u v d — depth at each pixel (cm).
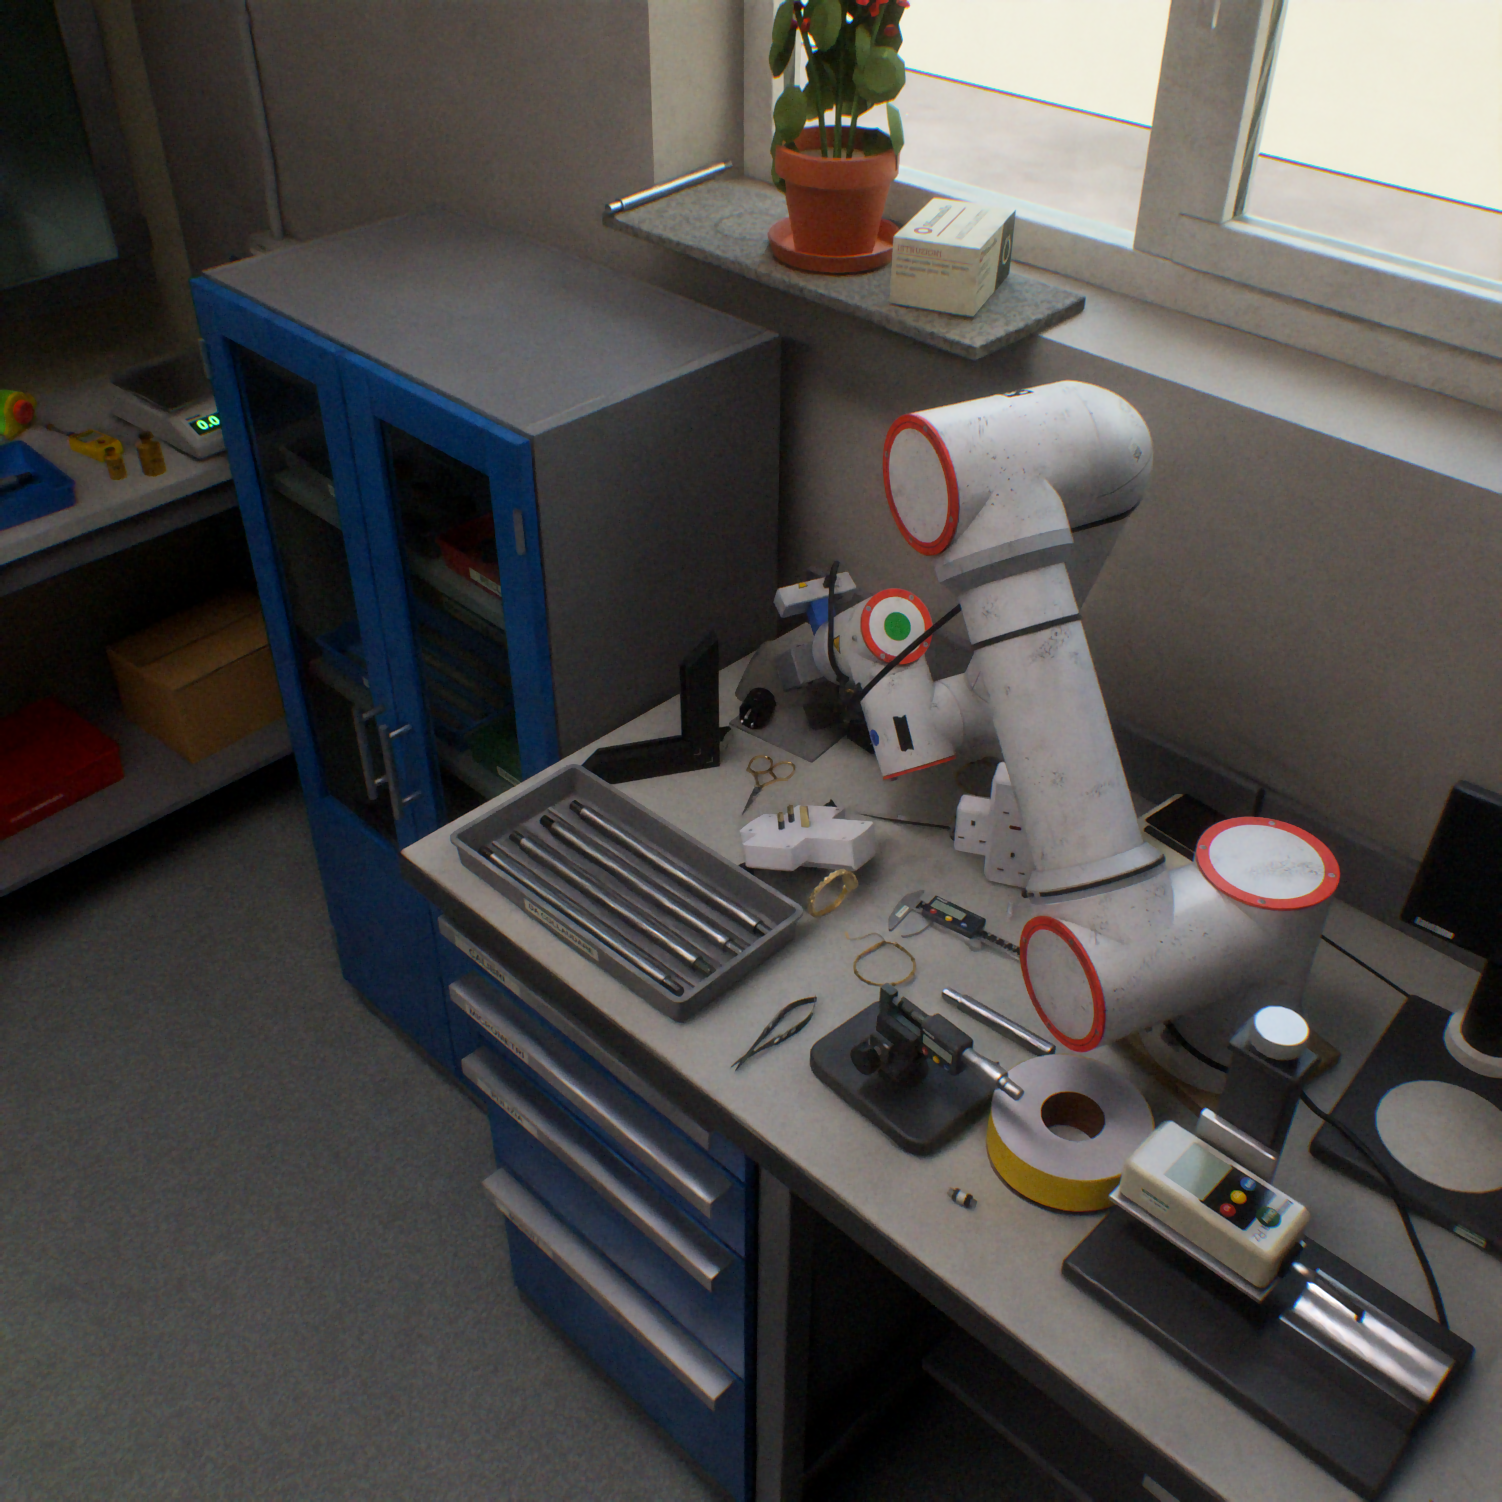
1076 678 125.8
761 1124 137.9
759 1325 165.1
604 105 189.2
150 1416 209.0
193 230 278.8
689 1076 142.4
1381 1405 113.6
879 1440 206.7
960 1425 208.4
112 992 270.5
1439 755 147.4
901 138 160.5
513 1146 193.4
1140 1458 116.6
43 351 273.0
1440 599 140.4
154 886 292.0
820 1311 176.2
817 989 150.9
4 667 293.7
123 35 259.7
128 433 263.4
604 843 167.3
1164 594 161.9
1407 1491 111.9
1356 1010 149.0
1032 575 125.3
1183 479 154.1
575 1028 156.8
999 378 164.8
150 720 293.3
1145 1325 120.4
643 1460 204.4
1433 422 143.1
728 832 169.4
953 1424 208.5
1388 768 152.0
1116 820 126.0
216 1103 251.2
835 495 190.6
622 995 150.2
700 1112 143.1
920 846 167.7
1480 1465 113.5
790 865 156.4
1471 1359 120.2
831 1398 191.3
